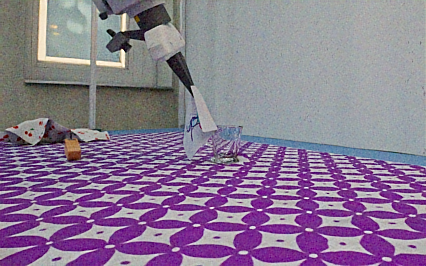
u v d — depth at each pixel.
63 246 0.238
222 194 0.382
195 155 0.689
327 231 0.270
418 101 0.723
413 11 0.737
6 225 0.279
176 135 1.172
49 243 0.243
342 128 0.881
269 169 0.538
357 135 0.841
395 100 0.774
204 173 0.503
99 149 0.778
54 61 1.763
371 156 0.695
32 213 0.311
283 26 1.072
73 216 0.303
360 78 0.838
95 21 1.341
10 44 1.459
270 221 0.292
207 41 1.473
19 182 0.437
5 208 0.326
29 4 1.683
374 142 0.808
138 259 0.218
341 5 0.893
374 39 0.815
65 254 0.225
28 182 0.437
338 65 0.898
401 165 0.582
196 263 0.213
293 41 1.033
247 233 0.264
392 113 0.779
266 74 1.137
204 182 0.443
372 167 0.561
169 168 0.542
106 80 1.910
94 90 1.333
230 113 1.303
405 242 0.248
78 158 0.615
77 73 1.815
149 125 1.847
